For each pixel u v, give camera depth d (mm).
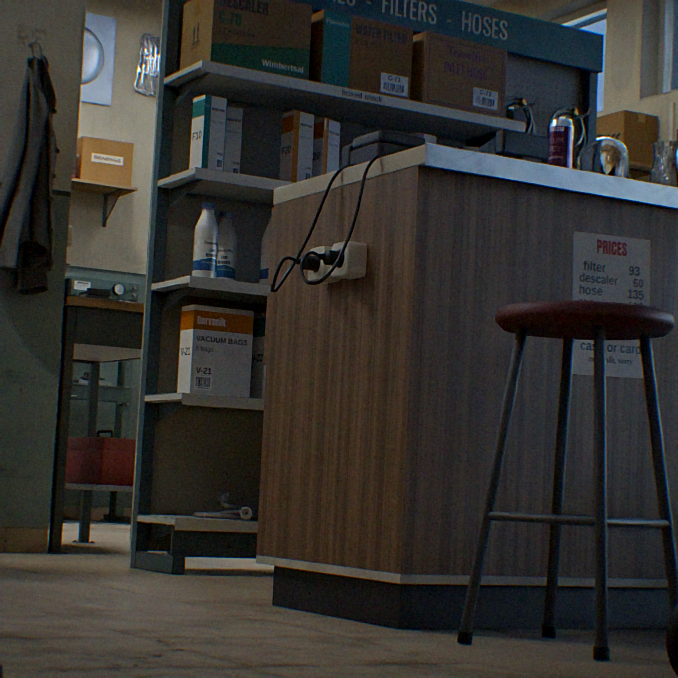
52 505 5425
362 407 3249
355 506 3238
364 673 2328
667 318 2847
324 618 3272
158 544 4845
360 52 4981
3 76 5388
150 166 10008
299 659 2472
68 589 3737
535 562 3232
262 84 4843
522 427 3236
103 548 5958
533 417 3252
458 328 3172
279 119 5145
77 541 6377
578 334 2987
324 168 4952
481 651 2740
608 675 2460
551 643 2957
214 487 4951
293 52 4855
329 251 3275
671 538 2904
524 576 3217
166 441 4879
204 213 4738
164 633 2782
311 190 3525
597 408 2776
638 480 3381
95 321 5523
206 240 4709
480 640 2946
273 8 4833
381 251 3240
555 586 3066
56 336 5427
